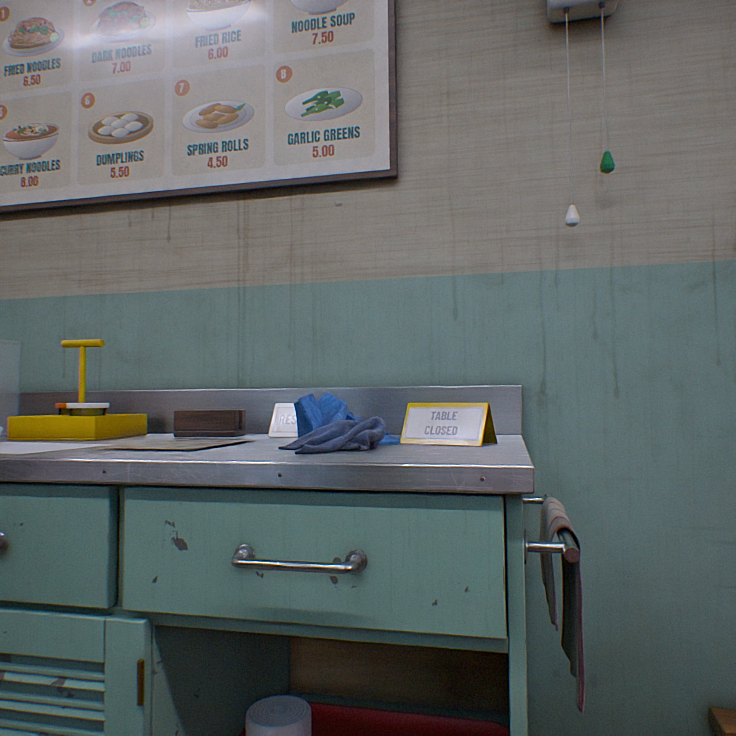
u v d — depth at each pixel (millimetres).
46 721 747
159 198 1296
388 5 1198
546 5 1147
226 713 909
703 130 1074
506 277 1137
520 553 642
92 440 1058
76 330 1336
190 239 1287
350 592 662
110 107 1326
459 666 1106
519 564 642
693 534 1043
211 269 1272
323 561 670
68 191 1339
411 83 1198
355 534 664
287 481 672
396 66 1200
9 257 1386
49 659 755
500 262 1141
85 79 1344
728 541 1031
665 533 1053
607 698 1060
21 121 1376
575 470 1091
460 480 630
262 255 1248
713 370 1050
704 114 1076
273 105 1241
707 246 1063
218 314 1263
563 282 1113
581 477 1089
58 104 1357
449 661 1111
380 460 672
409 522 652
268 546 685
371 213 1201
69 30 1361
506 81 1156
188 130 1281
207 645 857
